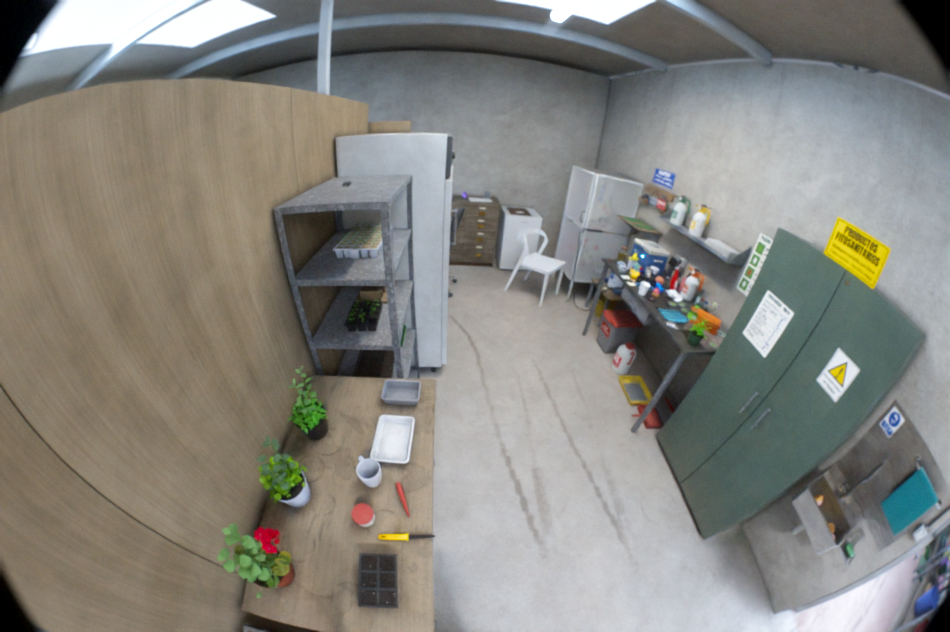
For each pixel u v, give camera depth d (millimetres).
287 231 1077
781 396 1047
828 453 784
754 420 1205
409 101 3219
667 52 1756
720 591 1092
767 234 1439
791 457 920
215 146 554
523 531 1554
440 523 1563
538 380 2600
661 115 2330
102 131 191
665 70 2047
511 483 1815
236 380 781
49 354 163
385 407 1274
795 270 970
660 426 2204
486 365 2705
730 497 1259
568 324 3342
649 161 2690
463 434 2101
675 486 1775
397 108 3260
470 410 2283
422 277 1982
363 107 1765
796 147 1034
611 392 2532
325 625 555
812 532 713
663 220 2354
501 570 1357
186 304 556
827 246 777
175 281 509
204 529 507
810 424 848
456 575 1319
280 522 792
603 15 1443
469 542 1483
